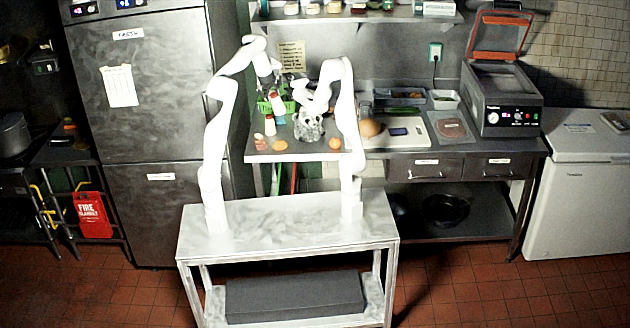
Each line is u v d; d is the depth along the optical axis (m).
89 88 2.262
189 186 2.606
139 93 2.278
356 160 2.140
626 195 2.602
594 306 2.641
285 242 2.233
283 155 2.529
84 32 2.082
